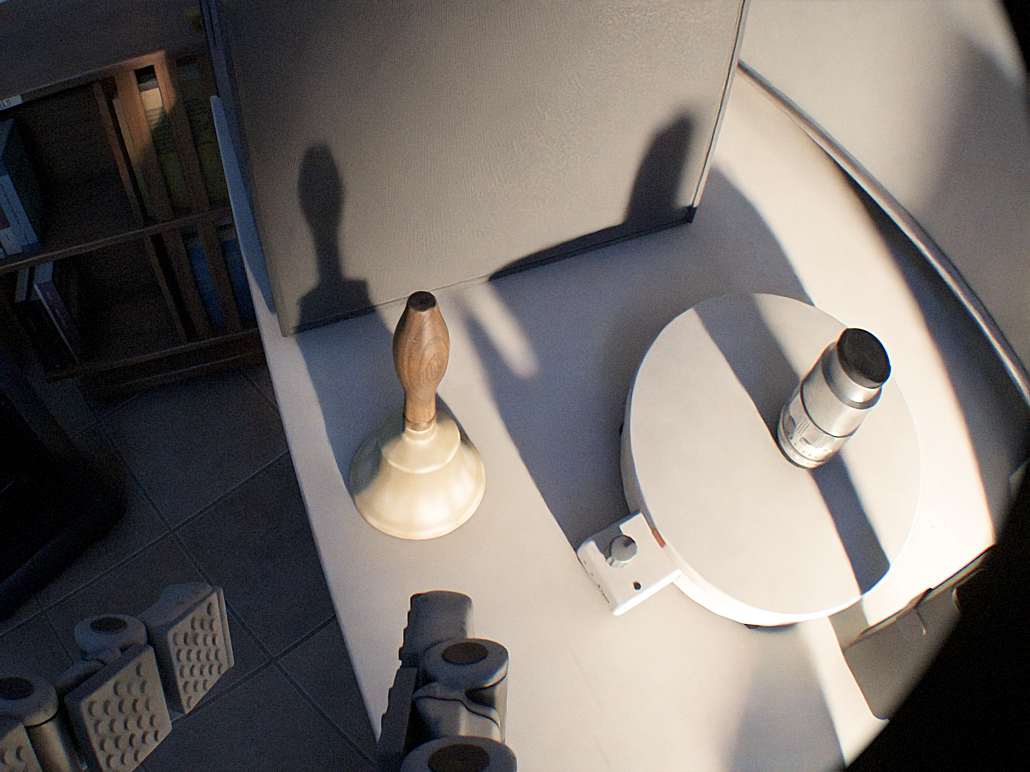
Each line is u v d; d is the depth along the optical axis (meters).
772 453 0.320
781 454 0.318
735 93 0.689
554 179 0.439
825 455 0.290
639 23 0.366
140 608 0.956
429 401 0.312
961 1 0.295
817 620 0.267
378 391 0.431
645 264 0.495
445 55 0.349
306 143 0.364
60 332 1.070
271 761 0.760
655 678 0.271
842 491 0.290
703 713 0.247
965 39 0.307
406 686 0.086
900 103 0.417
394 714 0.077
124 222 0.970
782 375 0.359
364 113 0.361
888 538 0.257
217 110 0.700
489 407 0.415
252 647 0.909
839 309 0.439
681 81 0.409
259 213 0.383
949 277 0.387
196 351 1.280
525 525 0.353
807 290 0.458
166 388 1.294
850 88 0.482
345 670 0.875
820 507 0.287
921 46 0.366
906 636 0.187
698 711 0.249
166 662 0.107
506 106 0.385
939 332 0.401
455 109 0.376
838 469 0.301
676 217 0.514
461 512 0.356
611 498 0.358
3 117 0.929
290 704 0.834
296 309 0.453
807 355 0.366
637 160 0.451
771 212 0.530
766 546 0.279
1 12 1.005
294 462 0.397
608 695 0.269
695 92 0.420
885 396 0.330
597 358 0.435
